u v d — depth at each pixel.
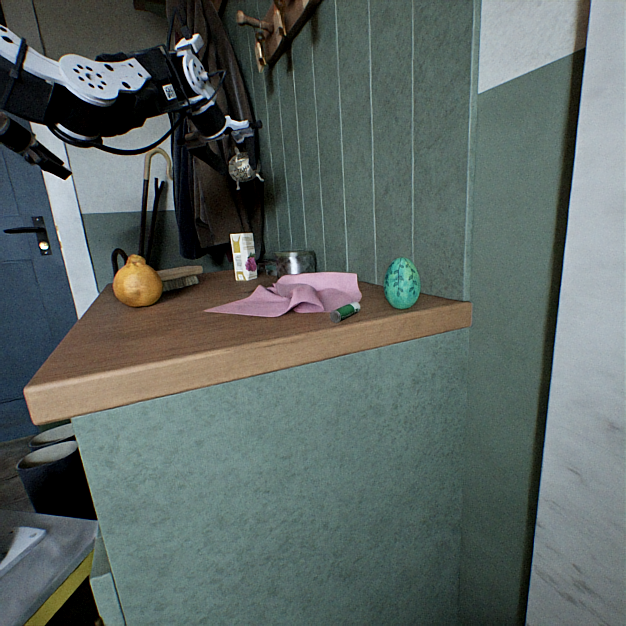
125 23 1.638
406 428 0.469
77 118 0.429
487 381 0.469
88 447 0.312
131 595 0.356
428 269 0.515
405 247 0.552
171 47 1.730
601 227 0.308
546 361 0.392
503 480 0.473
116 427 0.318
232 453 0.371
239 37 1.074
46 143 1.593
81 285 1.758
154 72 0.508
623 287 0.301
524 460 0.438
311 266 0.782
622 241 0.296
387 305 0.475
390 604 0.528
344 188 0.683
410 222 0.532
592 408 0.339
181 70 0.566
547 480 0.395
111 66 0.446
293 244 0.964
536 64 0.350
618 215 0.295
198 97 0.603
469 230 0.446
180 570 0.373
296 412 0.393
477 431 0.499
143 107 0.498
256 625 0.430
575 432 0.358
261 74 0.965
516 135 0.379
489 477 0.494
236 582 0.405
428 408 0.478
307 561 0.443
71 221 1.689
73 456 1.016
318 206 0.793
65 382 0.291
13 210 1.618
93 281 1.775
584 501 0.361
